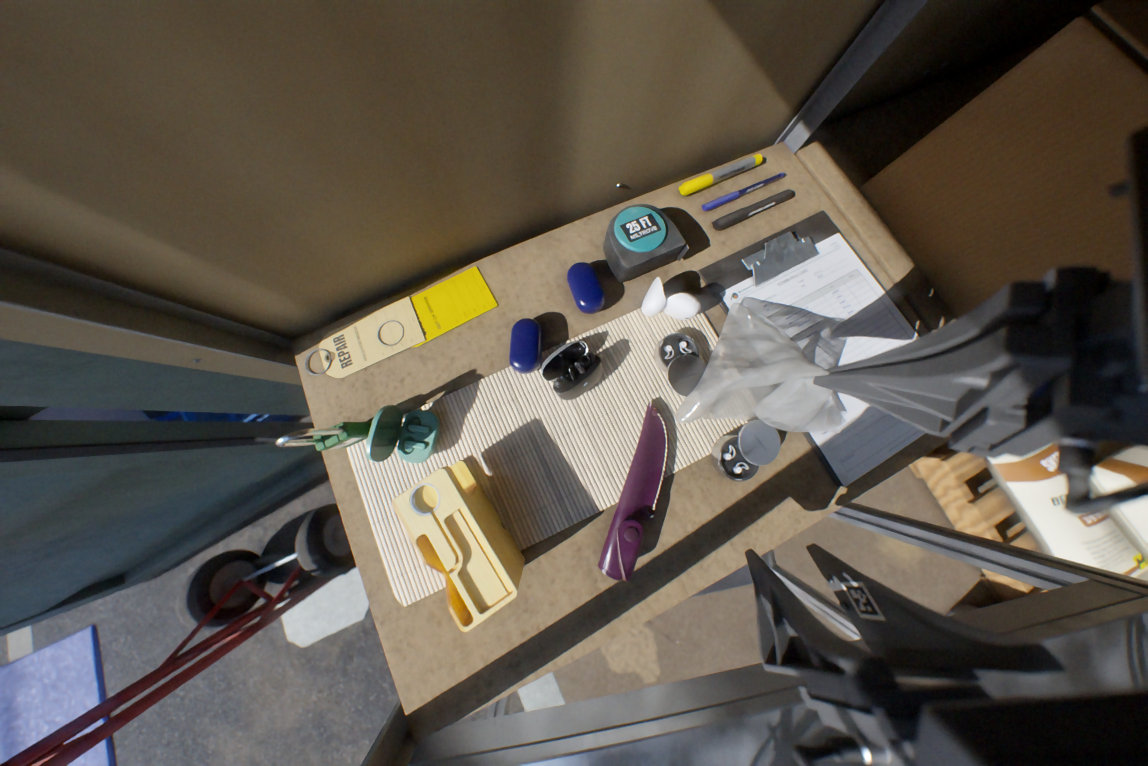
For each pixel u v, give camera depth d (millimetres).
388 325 344
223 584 921
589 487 307
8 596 642
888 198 368
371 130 195
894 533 546
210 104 150
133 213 176
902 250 373
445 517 245
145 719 957
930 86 437
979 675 265
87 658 988
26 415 330
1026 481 925
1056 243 265
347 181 219
